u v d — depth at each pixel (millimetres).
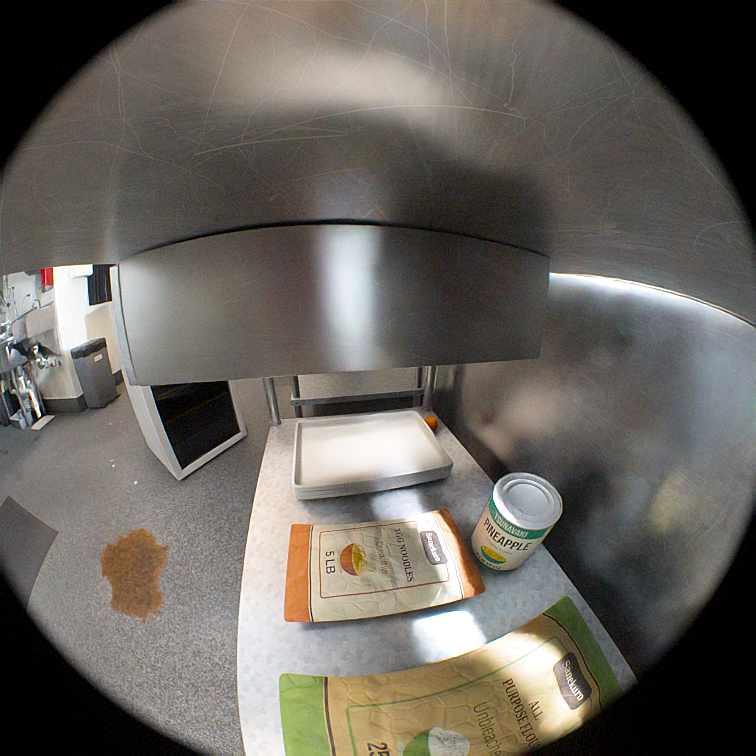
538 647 141
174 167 58
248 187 101
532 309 274
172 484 864
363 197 137
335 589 319
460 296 250
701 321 115
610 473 307
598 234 113
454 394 979
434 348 266
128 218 85
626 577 174
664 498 164
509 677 107
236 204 124
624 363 292
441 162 81
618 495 274
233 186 96
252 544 456
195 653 248
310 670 199
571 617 175
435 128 55
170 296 192
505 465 662
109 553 417
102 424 1184
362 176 103
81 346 1171
